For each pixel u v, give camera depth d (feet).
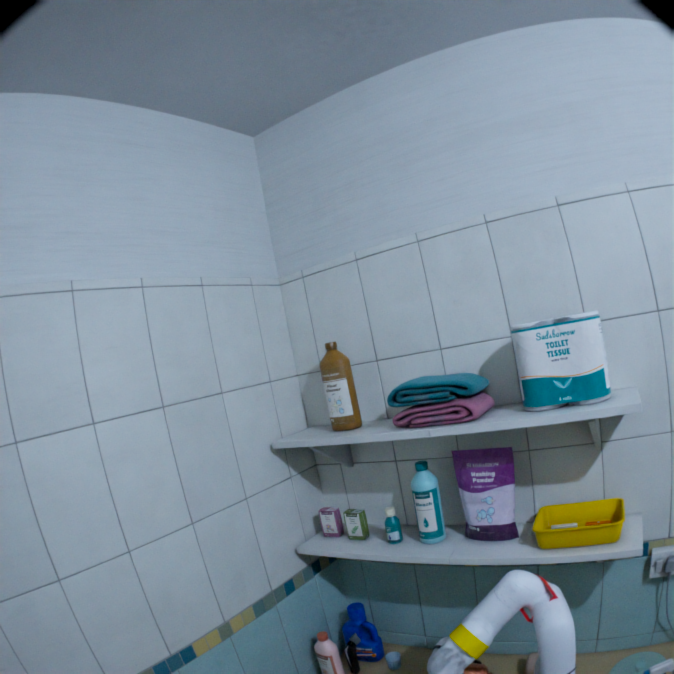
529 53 3.148
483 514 3.711
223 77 3.554
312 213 4.703
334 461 4.969
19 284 2.629
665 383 3.058
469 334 3.972
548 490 3.744
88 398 3.050
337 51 3.489
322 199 4.612
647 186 2.864
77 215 3.091
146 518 3.287
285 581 4.422
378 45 3.459
